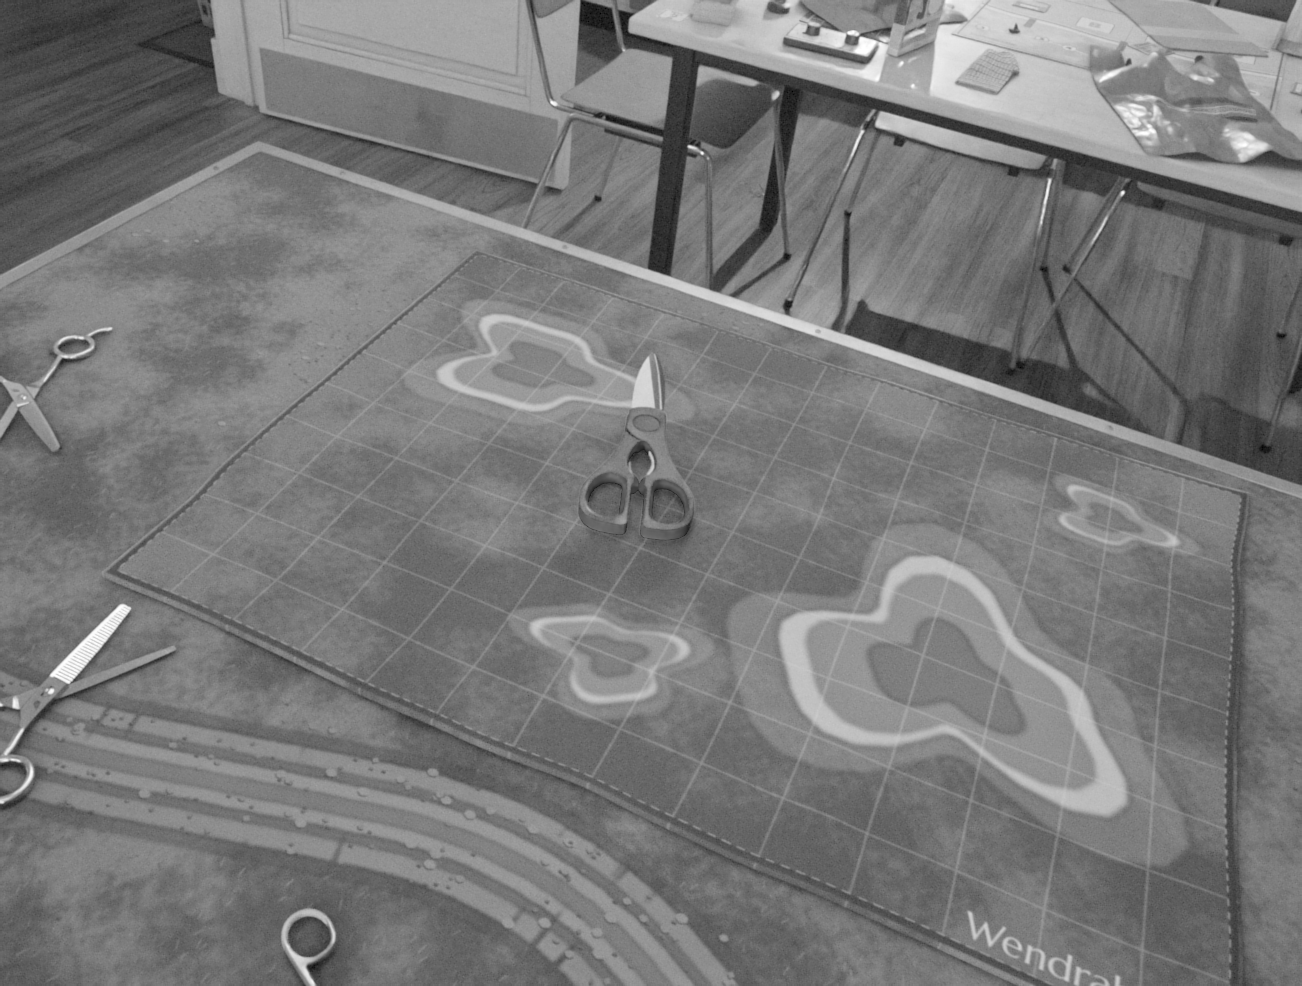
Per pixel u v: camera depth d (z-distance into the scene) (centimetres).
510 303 97.4
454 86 300.6
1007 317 280.4
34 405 81.0
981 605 75.0
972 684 69.7
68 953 52.5
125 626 67.3
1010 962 56.0
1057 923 58.0
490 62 293.6
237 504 75.5
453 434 83.3
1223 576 79.1
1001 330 275.5
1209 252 317.4
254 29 311.2
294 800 59.6
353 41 304.5
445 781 61.3
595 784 61.6
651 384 89.0
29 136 304.5
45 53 345.9
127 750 61.0
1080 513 83.1
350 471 79.2
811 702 67.5
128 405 82.7
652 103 245.9
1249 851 62.7
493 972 53.7
